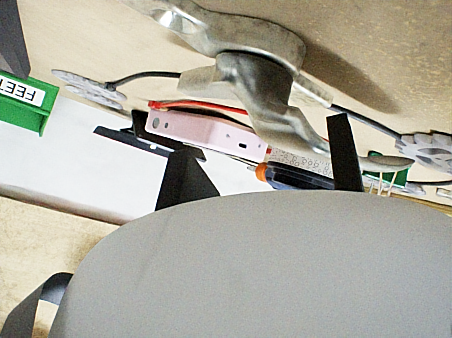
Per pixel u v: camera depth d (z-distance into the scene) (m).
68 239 0.650
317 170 0.224
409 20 0.067
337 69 0.105
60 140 0.641
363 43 0.083
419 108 0.111
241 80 0.092
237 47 0.090
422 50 0.076
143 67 0.189
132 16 0.117
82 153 0.663
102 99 0.398
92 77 0.284
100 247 0.054
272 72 0.090
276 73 0.091
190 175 0.080
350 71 0.103
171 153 0.081
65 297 0.052
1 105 0.560
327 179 0.224
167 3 0.088
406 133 0.145
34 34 0.190
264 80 0.089
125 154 0.702
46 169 0.635
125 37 0.144
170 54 0.149
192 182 0.080
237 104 0.205
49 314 0.647
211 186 0.089
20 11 0.151
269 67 0.090
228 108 0.218
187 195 0.077
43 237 0.628
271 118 0.087
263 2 0.081
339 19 0.076
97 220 0.674
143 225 0.051
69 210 0.664
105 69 0.231
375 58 0.089
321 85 0.124
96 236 0.674
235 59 0.091
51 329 0.052
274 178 0.250
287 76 0.093
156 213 0.053
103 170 0.685
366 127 0.158
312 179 0.229
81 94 0.418
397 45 0.077
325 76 0.114
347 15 0.074
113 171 0.695
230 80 0.094
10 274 0.606
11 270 0.606
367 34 0.078
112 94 0.318
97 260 0.051
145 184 0.729
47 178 0.638
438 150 0.143
